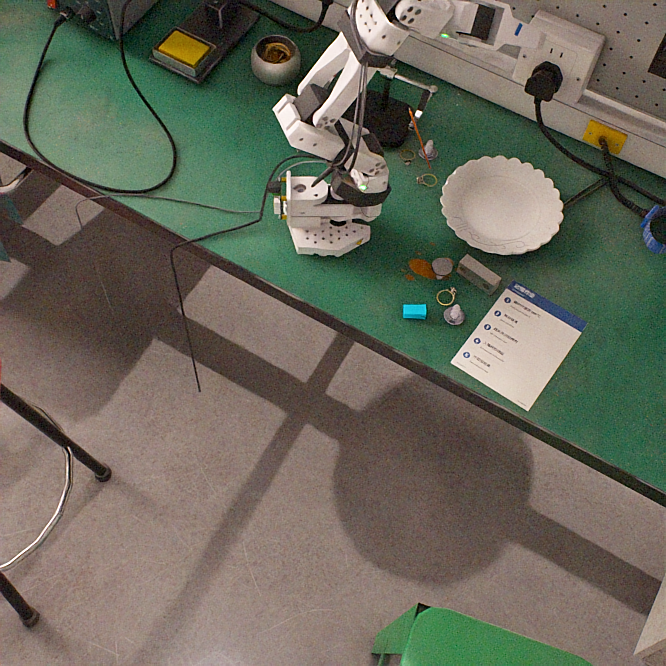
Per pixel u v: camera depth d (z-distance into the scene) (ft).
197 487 5.787
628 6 3.326
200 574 5.521
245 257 3.533
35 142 3.771
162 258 6.632
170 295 6.479
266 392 6.132
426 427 6.049
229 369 6.207
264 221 3.621
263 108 3.913
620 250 3.615
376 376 6.222
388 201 3.693
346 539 5.657
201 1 4.216
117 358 6.217
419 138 3.628
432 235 3.618
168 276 6.557
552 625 5.454
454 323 3.406
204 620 5.391
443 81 4.030
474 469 5.916
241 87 3.967
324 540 5.649
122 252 6.644
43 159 3.714
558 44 3.471
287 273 3.503
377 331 3.392
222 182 3.709
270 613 5.423
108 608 5.407
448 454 5.961
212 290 6.513
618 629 5.459
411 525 5.717
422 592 5.517
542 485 5.881
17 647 5.288
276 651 5.321
